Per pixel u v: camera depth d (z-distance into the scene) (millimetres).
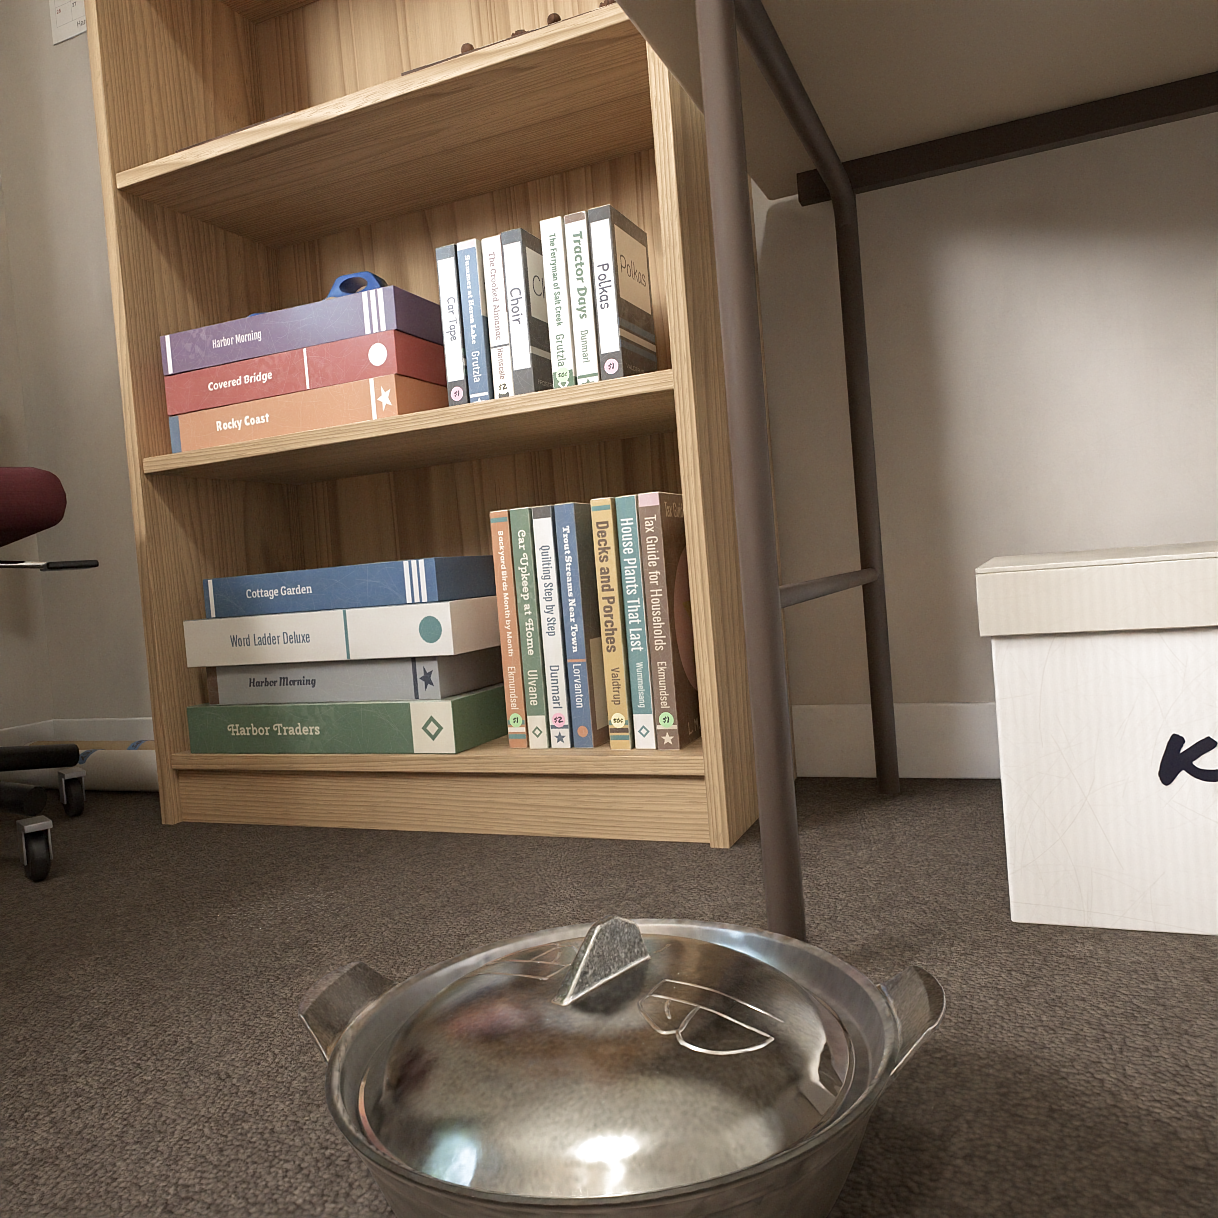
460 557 1122
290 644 1149
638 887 842
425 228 1364
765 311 1205
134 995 696
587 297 1016
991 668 1123
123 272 1215
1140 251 1039
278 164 1180
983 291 1103
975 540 1122
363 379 1098
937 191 1117
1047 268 1076
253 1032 621
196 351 1190
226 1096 543
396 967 708
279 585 1163
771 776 627
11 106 1725
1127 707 660
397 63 1367
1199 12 818
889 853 879
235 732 1192
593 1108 338
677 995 397
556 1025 380
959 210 1108
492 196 1318
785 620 1217
